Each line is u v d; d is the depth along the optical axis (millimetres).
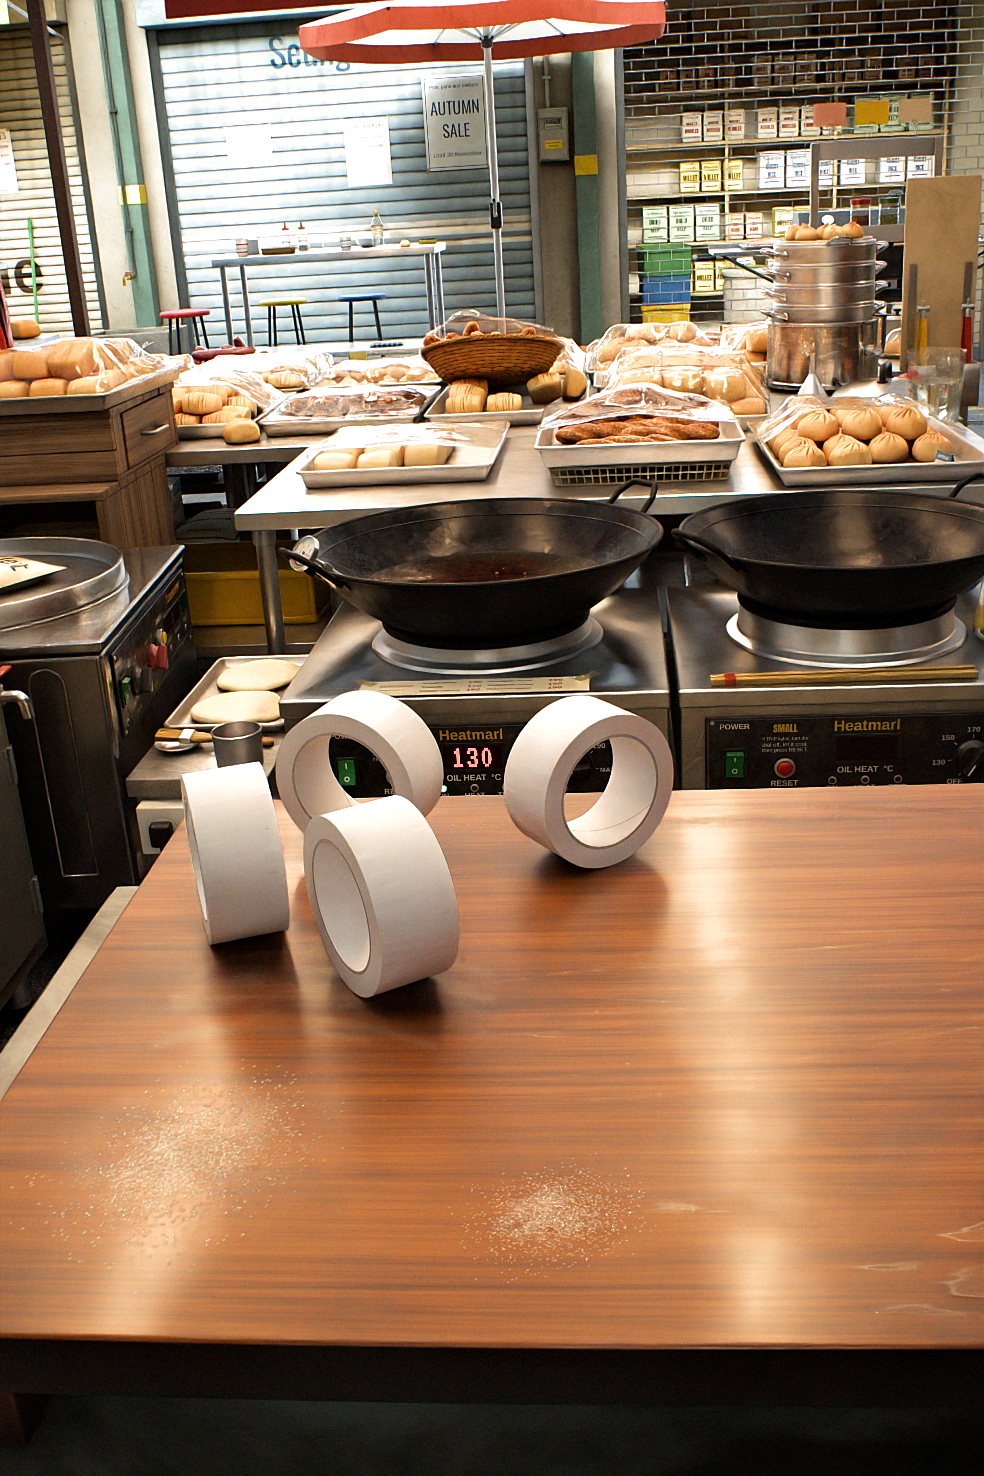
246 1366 574
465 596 2117
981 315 9381
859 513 2526
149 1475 590
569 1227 622
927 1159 650
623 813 969
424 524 2625
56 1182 670
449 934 779
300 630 3746
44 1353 580
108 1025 798
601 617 2508
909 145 4422
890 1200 625
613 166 9180
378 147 9299
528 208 9380
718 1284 584
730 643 2328
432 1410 616
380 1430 607
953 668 2128
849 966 812
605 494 2694
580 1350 558
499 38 8743
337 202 9452
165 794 2285
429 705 2169
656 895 907
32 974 2504
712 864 943
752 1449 586
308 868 837
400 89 9161
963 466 2618
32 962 2306
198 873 906
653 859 955
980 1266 584
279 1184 660
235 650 3661
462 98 9148
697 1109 696
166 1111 719
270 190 9453
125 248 9611
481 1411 614
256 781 849
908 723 2127
